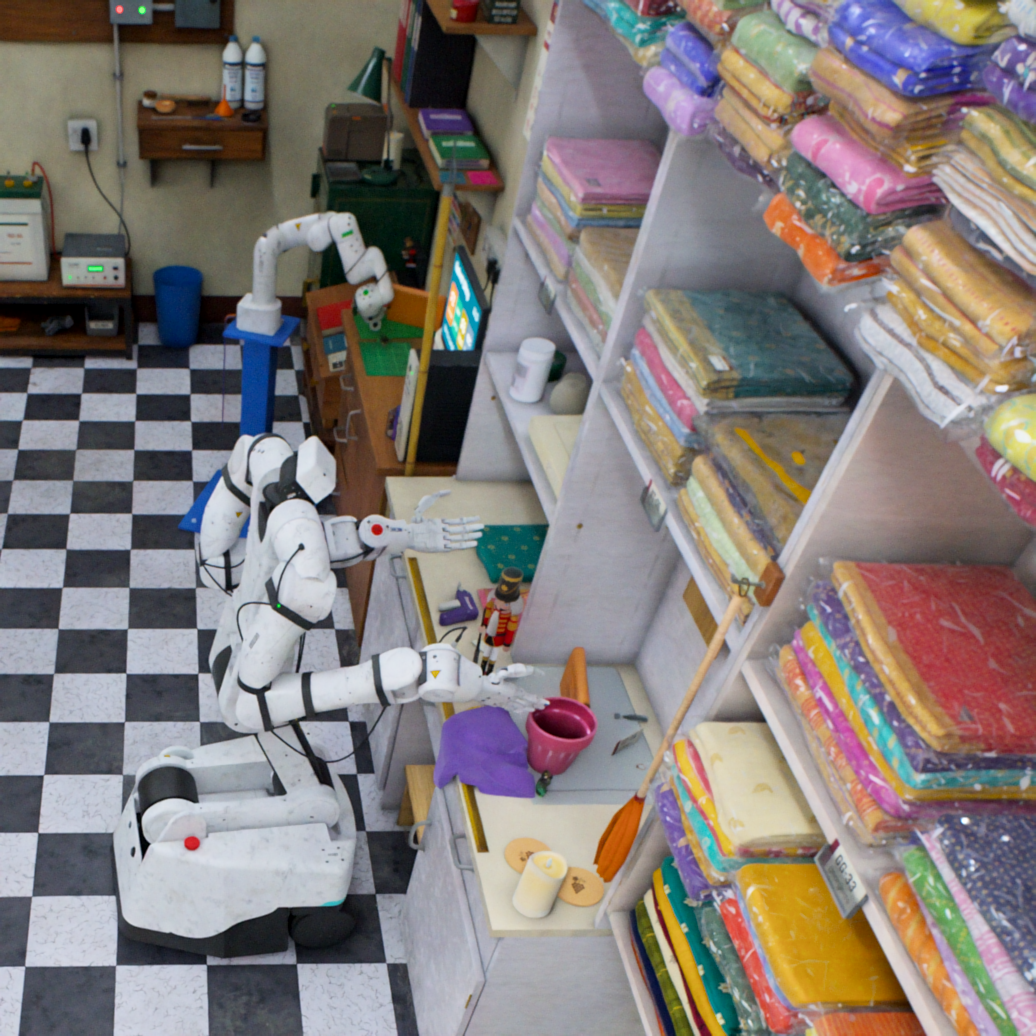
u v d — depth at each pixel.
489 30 3.186
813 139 1.188
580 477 2.151
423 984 2.663
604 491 2.177
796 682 1.402
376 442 3.223
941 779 1.176
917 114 1.051
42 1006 2.837
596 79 2.288
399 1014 2.843
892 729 1.224
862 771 1.259
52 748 3.442
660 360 1.793
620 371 1.982
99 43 4.441
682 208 1.768
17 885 3.090
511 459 2.978
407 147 4.762
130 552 4.118
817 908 1.380
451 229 4.186
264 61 4.428
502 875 2.125
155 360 5.087
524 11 3.297
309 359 4.611
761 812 1.450
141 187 4.861
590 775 2.303
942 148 0.987
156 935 2.871
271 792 2.889
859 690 1.275
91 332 5.065
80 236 4.917
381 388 3.431
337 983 2.900
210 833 2.718
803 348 1.702
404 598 2.930
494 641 2.354
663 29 1.630
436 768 2.427
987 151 0.925
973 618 1.271
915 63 1.020
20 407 4.787
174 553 4.119
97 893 3.077
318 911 2.783
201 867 2.681
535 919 2.058
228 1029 2.804
